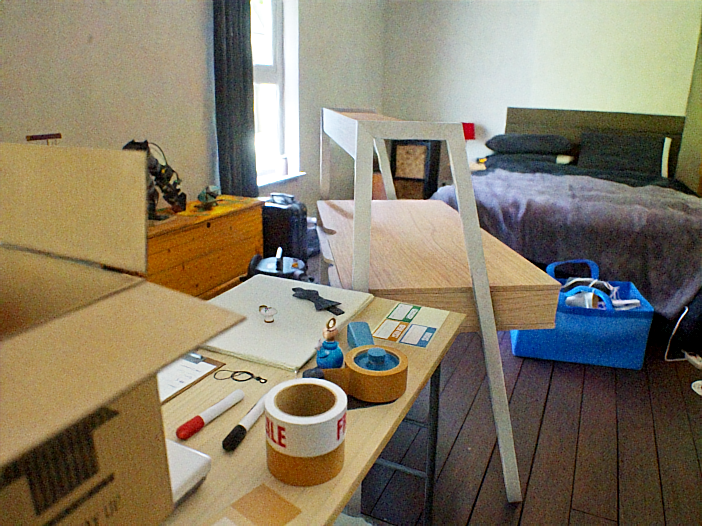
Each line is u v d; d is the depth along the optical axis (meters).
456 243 1.767
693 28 4.019
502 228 2.987
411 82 5.516
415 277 1.427
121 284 0.466
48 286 0.515
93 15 2.406
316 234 3.952
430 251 1.669
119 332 0.364
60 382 0.301
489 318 1.383
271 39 4.002
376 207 2.299
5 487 0.353
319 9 4.248
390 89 5.636
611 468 1.751
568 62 4.494
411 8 5.303
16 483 0.360
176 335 0.370
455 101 5.372
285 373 0.900
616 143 4.185
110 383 0.307
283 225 3.254
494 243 1.779
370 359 0.835
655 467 1.748
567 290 2.655
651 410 2.092
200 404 0.802
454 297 1.375
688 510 1.558
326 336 0.885
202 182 3.305
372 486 1.661
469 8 5.062
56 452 0.390
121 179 0.451
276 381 0.874
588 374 2.372
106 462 0.438
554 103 4.636
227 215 2.928
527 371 2.394
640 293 2.754
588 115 4.471
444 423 1.997
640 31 4.190
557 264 2.843
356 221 1.253
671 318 2.550
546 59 4.564
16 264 0.529
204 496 0.616
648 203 2.756
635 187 3.513
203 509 0.596
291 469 0.632
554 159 4.236
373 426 0.761
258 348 0.960
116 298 0.415
